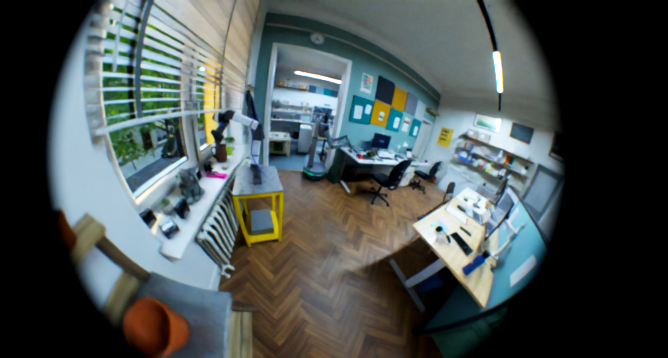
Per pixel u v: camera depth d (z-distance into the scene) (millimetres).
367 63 2016
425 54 1597
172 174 552
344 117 2422
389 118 2613
